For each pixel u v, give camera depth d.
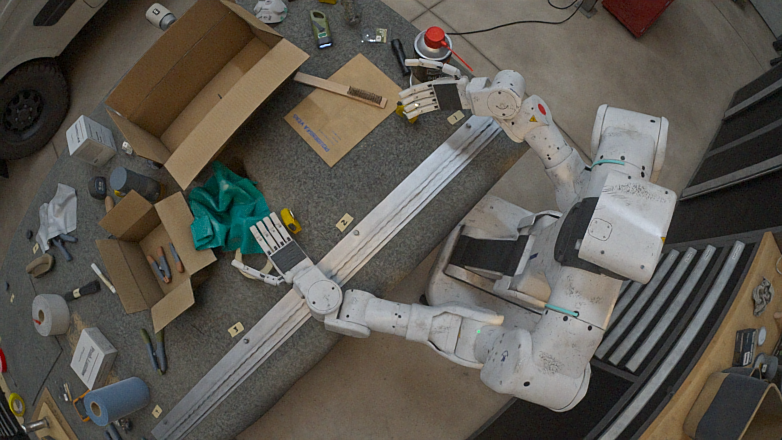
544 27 1.951
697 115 1.893
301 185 1.000
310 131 1.017
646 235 0.380
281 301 0.956
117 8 2.006
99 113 1.037
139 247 0.960
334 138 1.014
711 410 0.674
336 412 1.668
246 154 1.012
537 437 1.218
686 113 1.892
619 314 1.461
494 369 0.565
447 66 0.803
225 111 0.839
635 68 1.926
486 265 1.125
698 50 1.969
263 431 1.648
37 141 1.728
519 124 0.804
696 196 1.570
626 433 0.863
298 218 0.988
